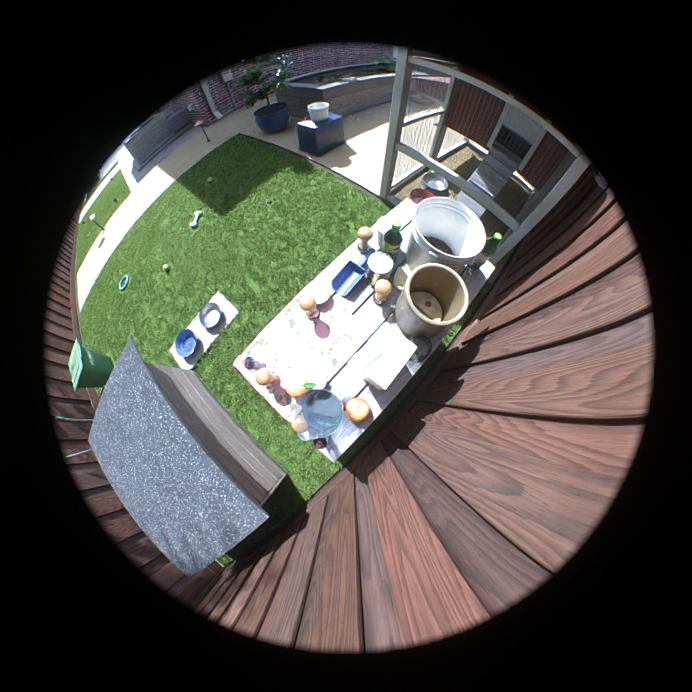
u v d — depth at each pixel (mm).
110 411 891
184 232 1788
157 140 1937
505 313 1037
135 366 936
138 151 1754
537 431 381
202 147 2073
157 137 1869
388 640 152
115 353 1604
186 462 863
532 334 648
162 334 1629
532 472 298
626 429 145
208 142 2090
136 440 871
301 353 829
